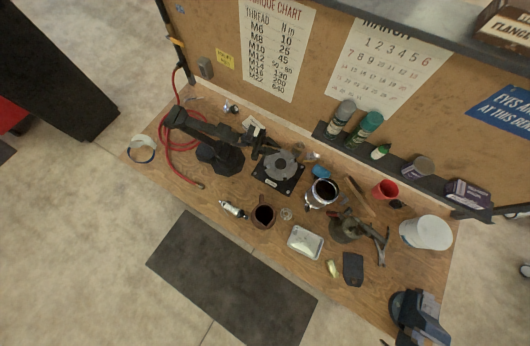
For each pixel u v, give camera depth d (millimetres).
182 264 1736
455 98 588
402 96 666
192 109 1281
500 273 1713
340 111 762
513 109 535
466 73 526
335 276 900
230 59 962
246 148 1179
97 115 2074
